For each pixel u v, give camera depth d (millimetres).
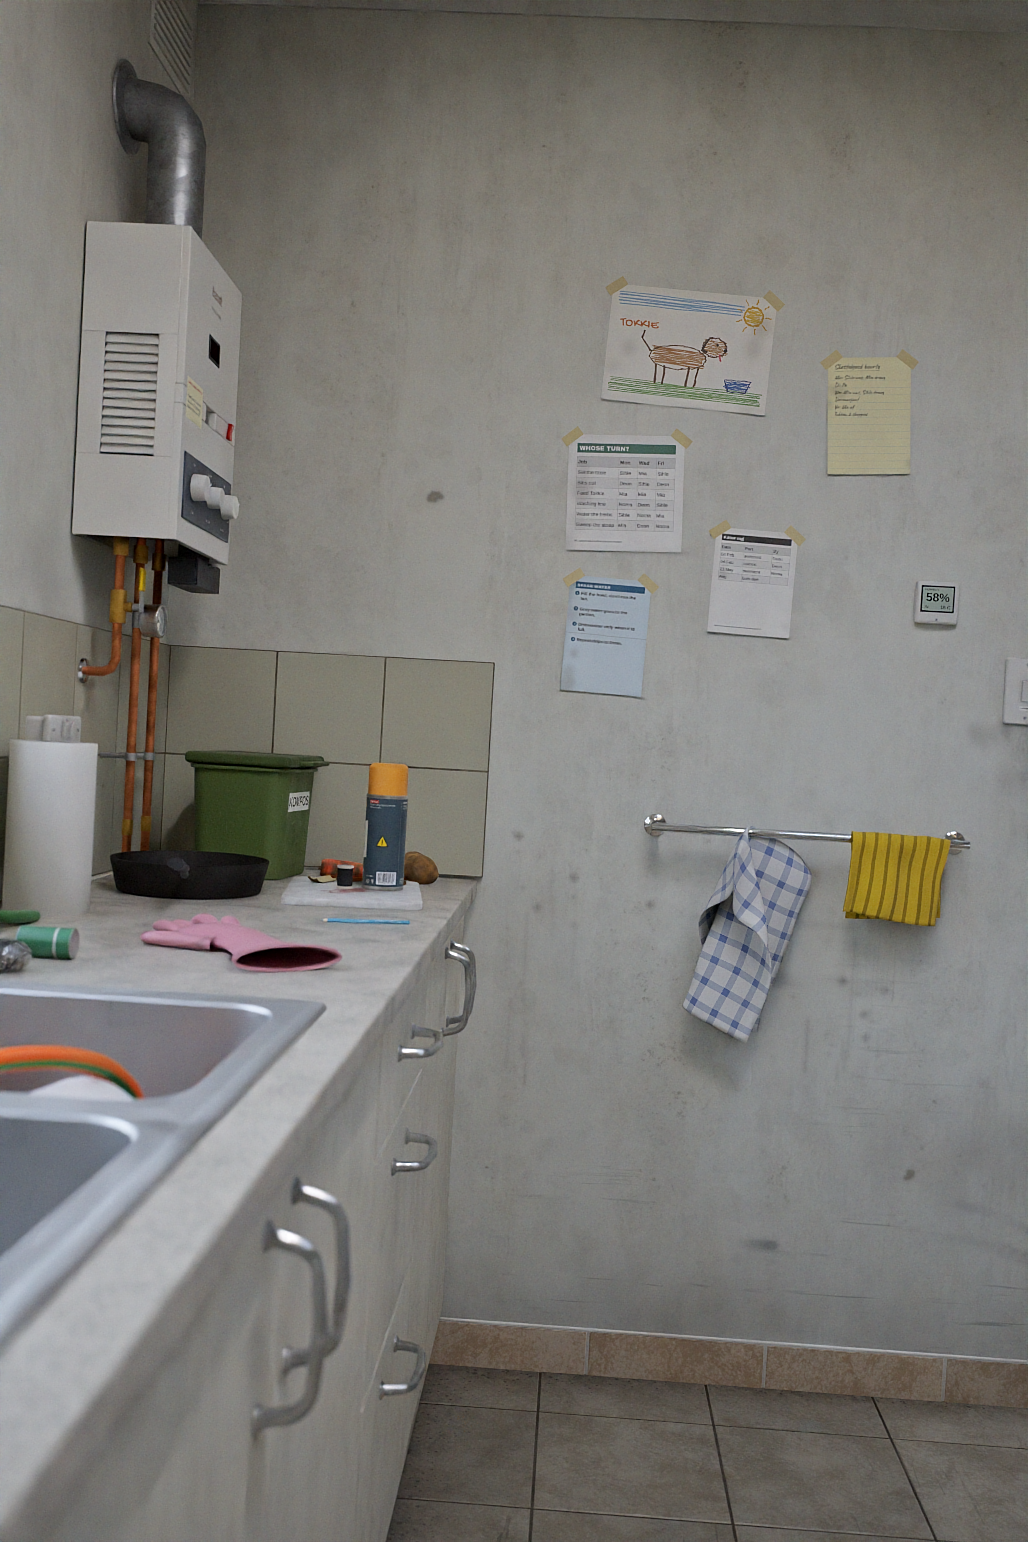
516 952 2550
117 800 2311
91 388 2049
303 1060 1097
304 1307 1106
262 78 2531
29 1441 502
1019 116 2477
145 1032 1290
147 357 2048
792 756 2520
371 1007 1321
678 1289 2552
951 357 2492
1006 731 2503
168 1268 667
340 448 2541
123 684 2307
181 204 2154
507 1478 2182
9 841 1797
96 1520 612
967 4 2461
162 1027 1290
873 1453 2325
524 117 2513
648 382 2512
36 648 1933
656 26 2500
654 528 2518
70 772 1793
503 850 2546
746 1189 2542
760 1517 2111
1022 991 2513
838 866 2521
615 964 2543
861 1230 2535
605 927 2542
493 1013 2554
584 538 2523
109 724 2250
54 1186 902
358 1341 1438
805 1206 2538
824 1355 2535
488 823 2546
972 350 2490
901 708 2510
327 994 1373
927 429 2496
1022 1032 2515
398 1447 1910
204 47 2534
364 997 1369
